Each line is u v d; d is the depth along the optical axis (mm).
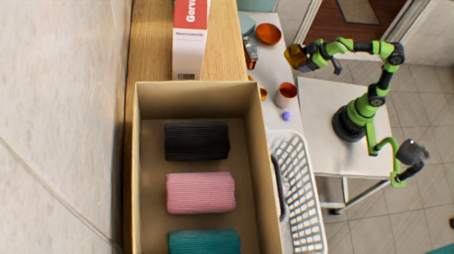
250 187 490
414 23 2408
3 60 119
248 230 462
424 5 2251
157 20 607
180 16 447
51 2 173
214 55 588
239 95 479
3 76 120
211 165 497
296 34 2486
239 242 401
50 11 173
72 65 225
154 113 500
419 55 2820
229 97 481
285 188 1115
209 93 467
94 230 285
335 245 2090
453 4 2229
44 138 169
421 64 2956
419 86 2822
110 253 342
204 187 424
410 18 2434
